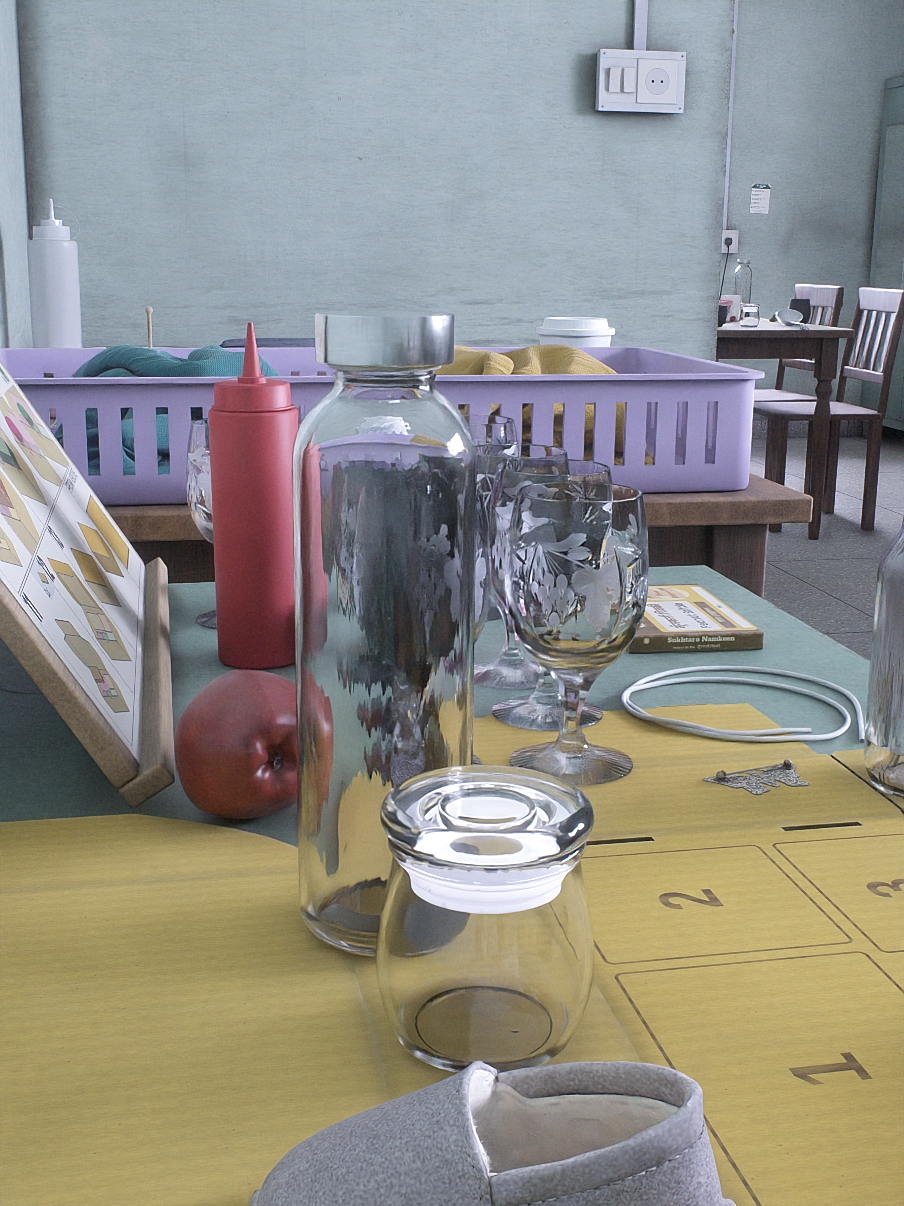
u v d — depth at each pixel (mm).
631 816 647
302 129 2796
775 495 1276
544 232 2936
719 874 587
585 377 1229
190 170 2773
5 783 686
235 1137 411
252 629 866
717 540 1296
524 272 2946
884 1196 388
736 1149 408
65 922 540
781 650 929
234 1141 409
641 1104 369
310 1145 365
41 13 2656
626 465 1263
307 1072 443
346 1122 367
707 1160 352
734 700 825
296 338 2753
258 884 574
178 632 956
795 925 544
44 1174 394
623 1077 370
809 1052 458
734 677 869
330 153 2817
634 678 865
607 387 1243
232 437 840
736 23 7396
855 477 6629
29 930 533
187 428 1180
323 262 2862
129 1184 390
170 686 785
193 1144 407
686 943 529
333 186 2832
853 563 4798
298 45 2759
